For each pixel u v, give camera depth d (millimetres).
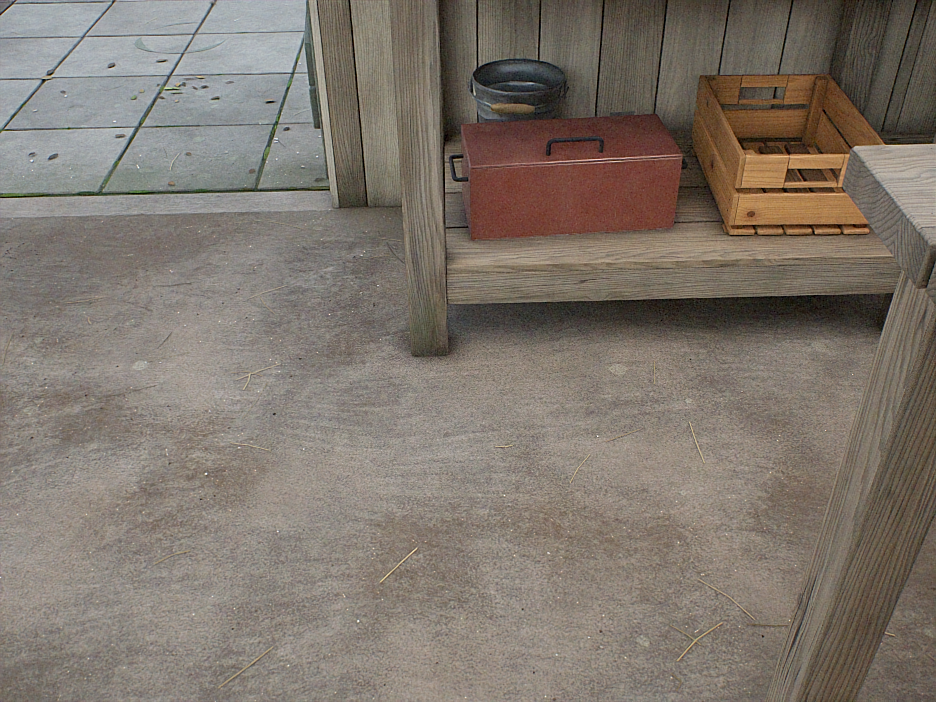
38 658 1327
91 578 1438
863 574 855
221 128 2752
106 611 1389
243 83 3031
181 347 1904
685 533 1495
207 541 1494
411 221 1681
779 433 1678
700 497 1557
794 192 1909
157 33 3423
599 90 2190
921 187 642
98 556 1473
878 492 790
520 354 1871
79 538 1503
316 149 2632
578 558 1457
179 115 2834
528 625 1360
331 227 2283
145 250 2206
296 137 2697
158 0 3741
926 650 1319
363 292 2055
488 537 1494
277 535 1503
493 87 2084
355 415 1731
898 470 774
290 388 1796
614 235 1829
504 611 1380
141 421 1726
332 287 2072
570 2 2065
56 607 1396
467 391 1782
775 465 1614
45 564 1461
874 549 834
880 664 1302
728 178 1818
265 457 1646
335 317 1981
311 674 1301
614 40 2119
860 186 681
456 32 2099
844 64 2063
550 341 1904
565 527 1508
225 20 3534
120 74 3105
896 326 738
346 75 2153
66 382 1819
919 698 1260
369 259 2163
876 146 693
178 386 1805
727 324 1943
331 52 2119
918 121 2258
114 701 1271
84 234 2271
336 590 1414
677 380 1800
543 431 1690
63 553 1479
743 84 2035
